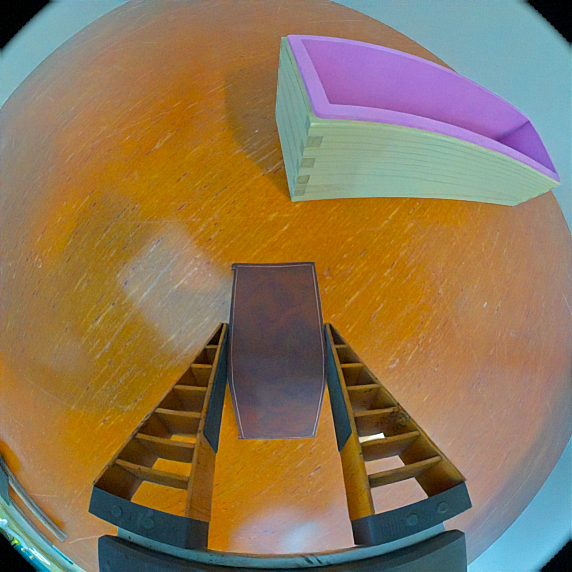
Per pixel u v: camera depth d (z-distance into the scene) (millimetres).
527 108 151
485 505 161
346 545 145
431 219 172
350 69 110
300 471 149
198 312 152
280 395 124
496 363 171
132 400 142
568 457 160
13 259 134
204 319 152
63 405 133
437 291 168
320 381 122
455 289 170
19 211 137
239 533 139
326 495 149
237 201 159
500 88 167
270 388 121
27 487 99
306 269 154
